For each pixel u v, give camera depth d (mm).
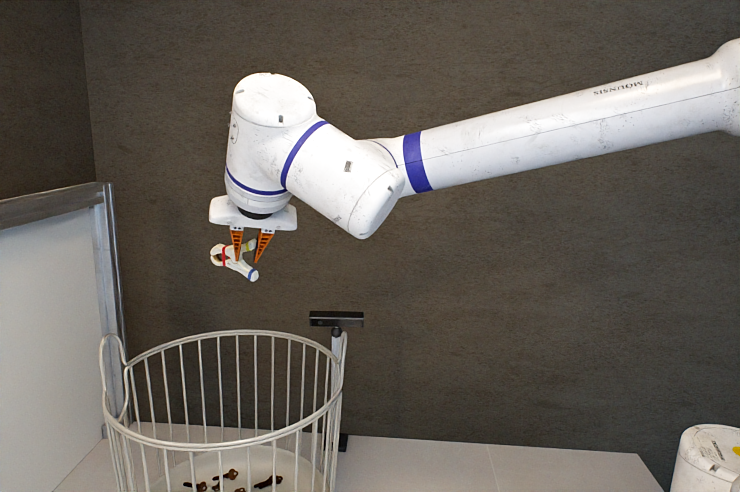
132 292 1533
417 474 1146
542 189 1368
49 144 1261
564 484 1128
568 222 1383
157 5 1334
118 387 1246
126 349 1256
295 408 1583
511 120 654
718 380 1454
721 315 1410
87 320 1157
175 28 1344
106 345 1221
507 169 677
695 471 723
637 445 1522
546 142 640
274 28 1325
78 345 1128
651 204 1354
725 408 1473
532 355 1481
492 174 688
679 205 1349
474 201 1389
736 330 1416
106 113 1412
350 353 1524
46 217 948
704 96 576
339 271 1467
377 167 600
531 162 663
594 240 1389
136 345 1575
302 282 1483
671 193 1344
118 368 1234
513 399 1518
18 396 952
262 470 1120
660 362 1455
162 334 1559
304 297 1494
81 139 1384
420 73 1323
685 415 1487
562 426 1526
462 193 1387
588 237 1388
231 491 1068
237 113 606
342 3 1298
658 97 592
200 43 1348
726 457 723
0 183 1114
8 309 917
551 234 1394
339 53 1327
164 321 1548
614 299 1423
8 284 915
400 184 613
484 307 1458
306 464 1089
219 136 1402
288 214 787
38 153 1225
